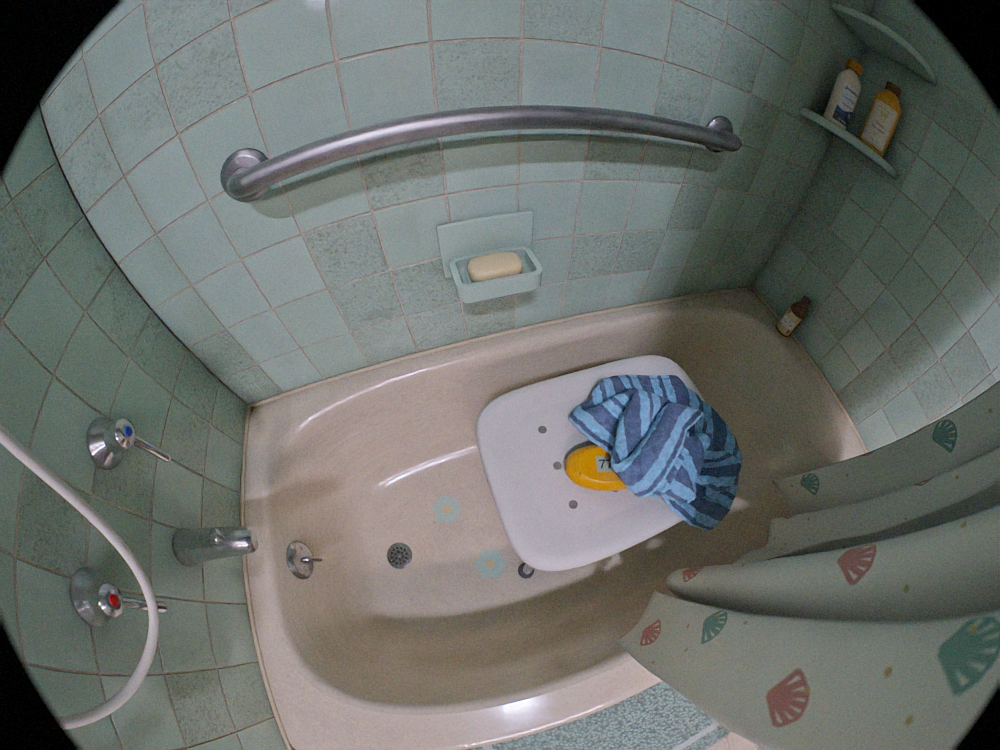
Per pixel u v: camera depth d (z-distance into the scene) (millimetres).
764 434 761
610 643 439
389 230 421
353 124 271
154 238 233
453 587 700
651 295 756
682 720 528
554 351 737
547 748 513
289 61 167
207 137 185
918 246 284
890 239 354
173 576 246
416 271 502
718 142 344
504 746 517
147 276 264
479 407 806
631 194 485
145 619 160
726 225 599
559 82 294
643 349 835
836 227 493
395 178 356
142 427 270
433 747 297
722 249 669
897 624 76
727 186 499
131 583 165
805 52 197
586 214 504
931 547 90
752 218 592
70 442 127
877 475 319
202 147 190
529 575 711
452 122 267
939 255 235
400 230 428
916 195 233
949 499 142
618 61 272
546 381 517
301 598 462
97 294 179
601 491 428
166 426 325
